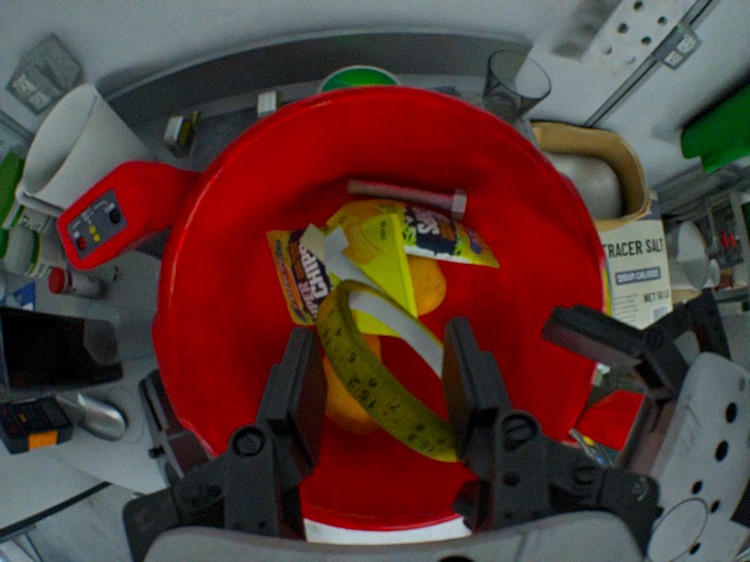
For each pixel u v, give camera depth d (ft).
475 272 1.222
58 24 0.459
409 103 0.874
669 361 0.262
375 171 1.216
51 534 2.763
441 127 0.939
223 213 0.911
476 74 1.380
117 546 3.114
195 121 1.304
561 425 0.697
